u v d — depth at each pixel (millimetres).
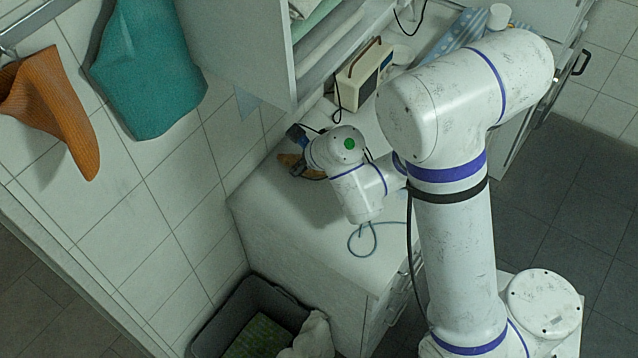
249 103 1414
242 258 1870
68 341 2246
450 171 793
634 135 2682
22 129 861
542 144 2761
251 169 1606
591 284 2311
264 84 972
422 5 2049
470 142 776
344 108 1740
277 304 2010
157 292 1479
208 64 1045
